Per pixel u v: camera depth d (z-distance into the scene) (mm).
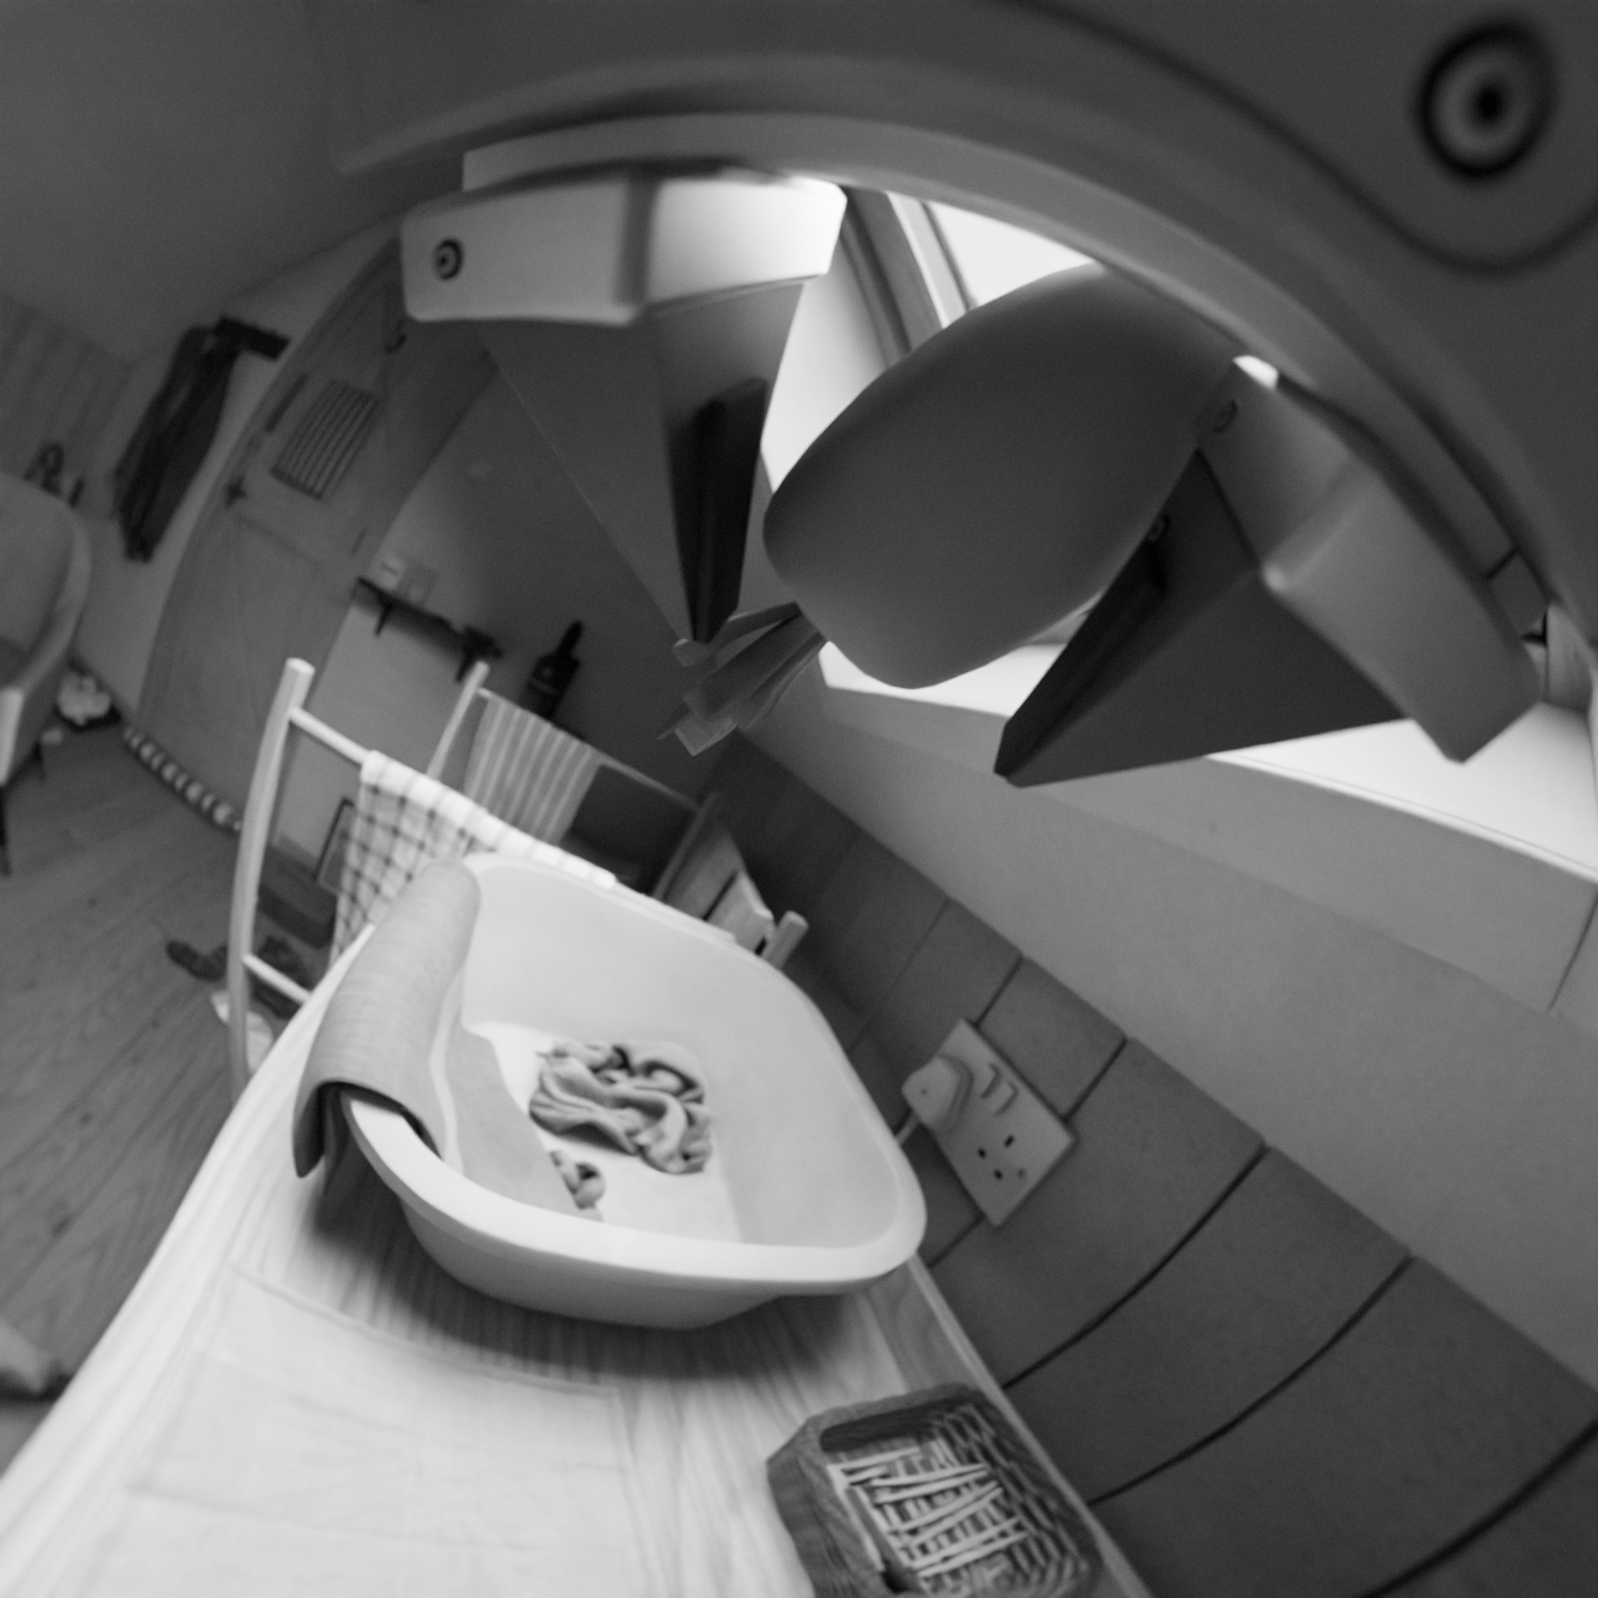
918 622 57
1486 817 87
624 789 1693
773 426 542
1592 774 61
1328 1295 113
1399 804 115
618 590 1537
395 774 384
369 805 378
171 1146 323
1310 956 168
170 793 946
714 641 72
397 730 1394
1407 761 132
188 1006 593
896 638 58
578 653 1544
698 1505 99
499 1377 128
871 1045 517
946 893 542
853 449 50
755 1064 445
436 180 685
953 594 54
